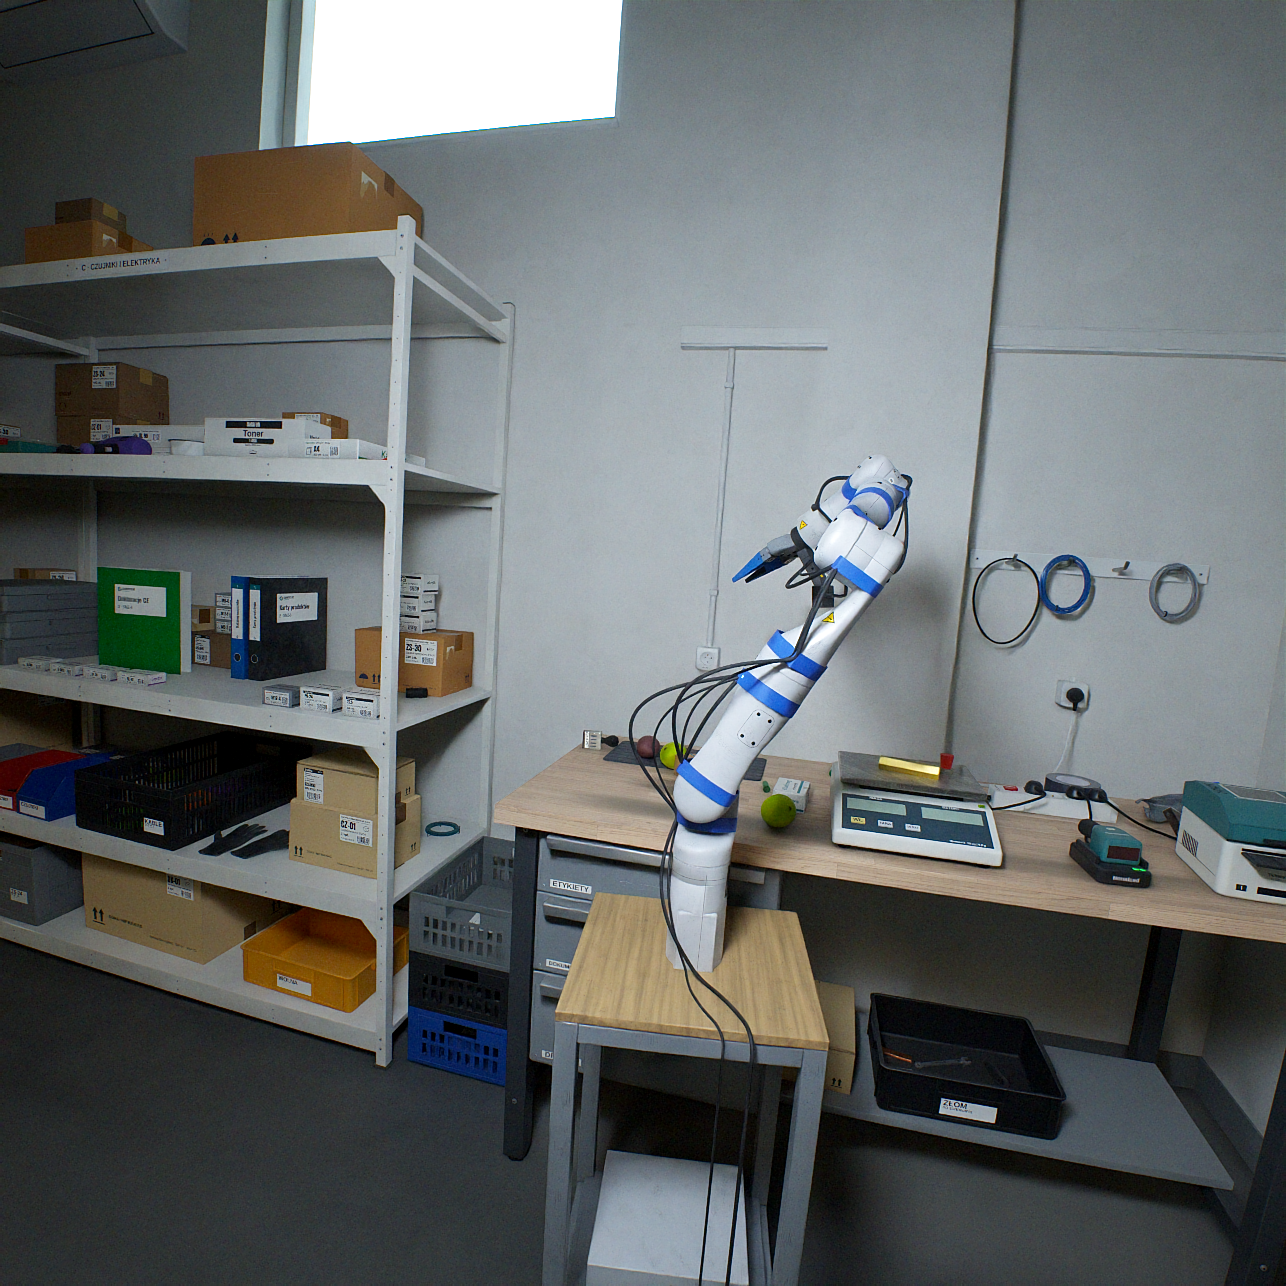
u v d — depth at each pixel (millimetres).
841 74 1850
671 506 2071
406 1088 1716
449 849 2074
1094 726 1851
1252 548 1722
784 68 1883
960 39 1668
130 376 2278
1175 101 1667
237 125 2309
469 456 2211
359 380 2280
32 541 2699
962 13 1660
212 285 1917
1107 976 1896
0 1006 1847
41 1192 1320
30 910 2079
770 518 2006
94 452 1889
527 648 2222
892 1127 1693
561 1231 986
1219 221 1671
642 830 1334
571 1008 956
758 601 2036
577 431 2119
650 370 2050
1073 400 1792
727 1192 1211
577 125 2010
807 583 1881
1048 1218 1444
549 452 2146
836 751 1903
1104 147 1717
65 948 2030
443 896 1918
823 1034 934
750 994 1016
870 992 1940
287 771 2313
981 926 1967
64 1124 1492
